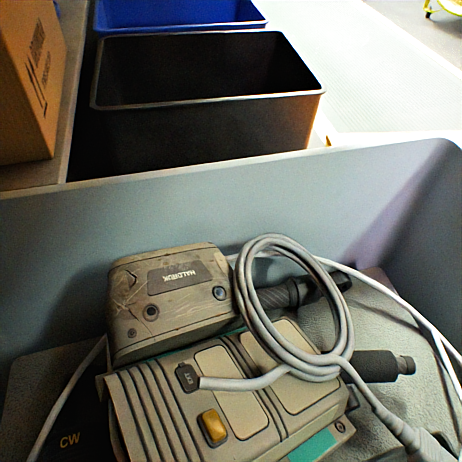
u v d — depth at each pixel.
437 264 0.378
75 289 0.341
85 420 0.324
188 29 0.698
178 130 0.527
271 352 0.246
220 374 0.238
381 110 0.906
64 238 0.303
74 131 0.783
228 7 0.914
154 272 0.262
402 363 0.296
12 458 0.268
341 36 1.241
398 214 0.411
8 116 0.350
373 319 0.362
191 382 0.224
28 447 0.273
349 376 0.260
